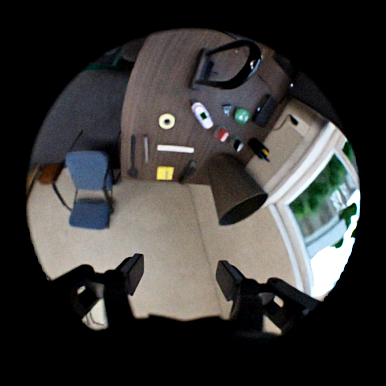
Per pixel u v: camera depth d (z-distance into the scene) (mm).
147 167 564
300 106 287
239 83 115
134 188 1254
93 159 672
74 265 520
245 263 640
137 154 491
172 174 641
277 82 261
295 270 336
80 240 686
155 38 99
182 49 167
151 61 189
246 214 575
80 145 860
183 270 914
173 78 267
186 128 448
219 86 153
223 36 105
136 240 936
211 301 779
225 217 606
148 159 517
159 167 577
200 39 128
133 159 502
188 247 1069
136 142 443
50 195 678
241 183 439
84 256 628
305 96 164
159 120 394
